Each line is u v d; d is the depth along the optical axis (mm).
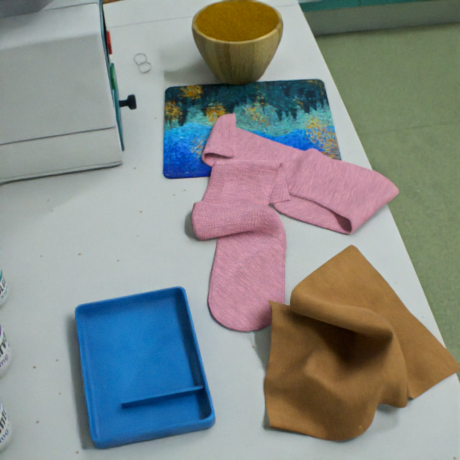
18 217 1049
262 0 1405
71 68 967
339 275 907
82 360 863
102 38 952
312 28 2868
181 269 977
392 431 811
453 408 826
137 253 997
